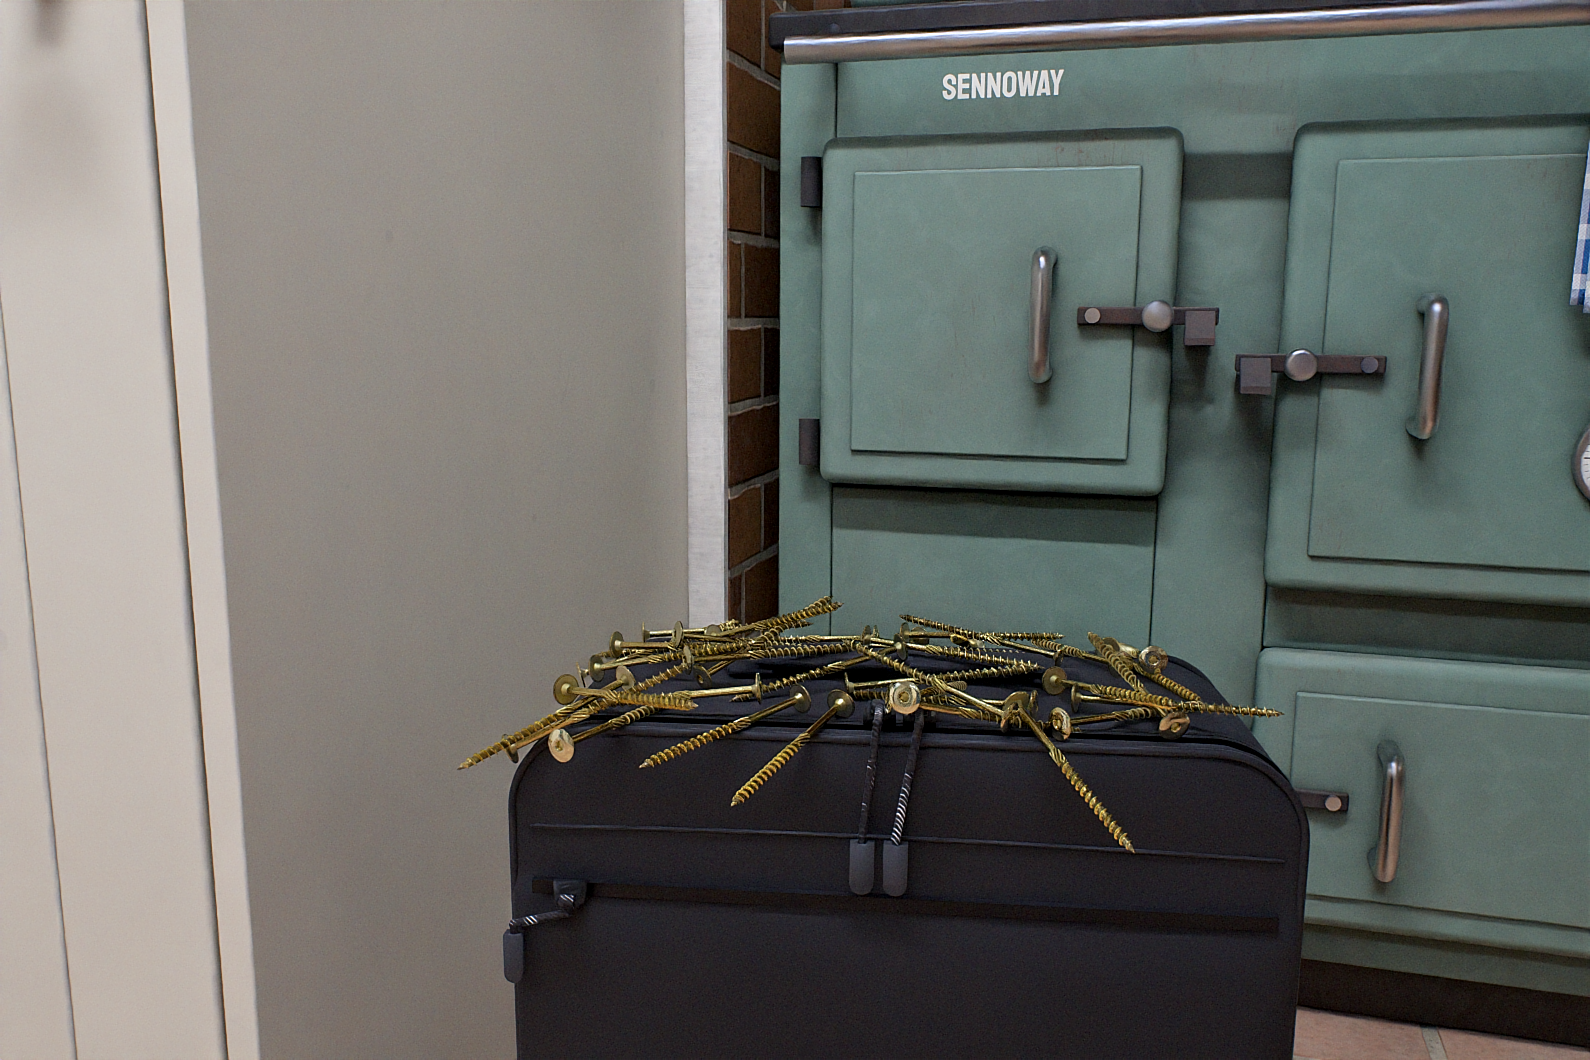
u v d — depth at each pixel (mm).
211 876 611
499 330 799
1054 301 1016
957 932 539
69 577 601
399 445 702
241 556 586
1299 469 990
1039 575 1094
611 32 930
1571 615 984
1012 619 1107
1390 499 971
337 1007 675
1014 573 1100
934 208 1030
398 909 726
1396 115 961
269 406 599
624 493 998
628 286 984
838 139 1052
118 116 551
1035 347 982
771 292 1228
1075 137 996
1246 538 1042
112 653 601
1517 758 976
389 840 713
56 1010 650
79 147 559
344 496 657
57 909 639
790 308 1117
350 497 662
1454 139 923
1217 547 1049
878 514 1125
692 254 1096
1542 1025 1068
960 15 1025
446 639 759
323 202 628
